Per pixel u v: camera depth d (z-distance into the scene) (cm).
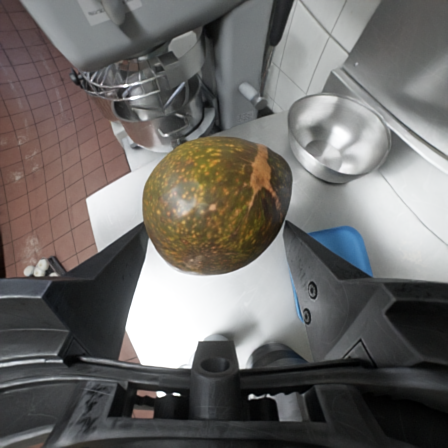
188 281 42.9
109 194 49.7
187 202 8.7
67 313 5.9
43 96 197.0
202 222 8.9
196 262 10.3
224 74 60.6
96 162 163.6
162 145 75.6
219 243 9.3
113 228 47.2
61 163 168.8
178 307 41.7
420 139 38.1
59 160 170.1
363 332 5.8
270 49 47.0
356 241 41.5
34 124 186.9
